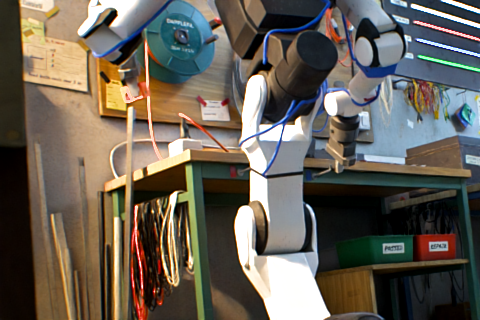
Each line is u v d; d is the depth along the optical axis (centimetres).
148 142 259.4
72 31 245.7
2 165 77.1
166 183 241.3
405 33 366.6
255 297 280.9
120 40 191.3
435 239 286.9
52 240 230.3
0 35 75.7
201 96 275.9
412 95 360.5
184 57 257.0
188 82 272.8
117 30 187.0
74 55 244.6
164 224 217.9
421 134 365.2
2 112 74.6
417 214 311.5
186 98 271.1
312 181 242.8
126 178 222.9
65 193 235.6
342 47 333.0
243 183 257.2
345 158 233.4
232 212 279.7
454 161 316.3
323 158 262.2
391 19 204.3
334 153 236.1
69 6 246.3
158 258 232.1
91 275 211.8
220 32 286.6
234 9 190.1
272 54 181.6
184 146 218.3
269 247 194.0
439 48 384.2
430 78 374.9
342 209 319.9
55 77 238.8
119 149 251.2
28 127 230.5
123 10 186.7
